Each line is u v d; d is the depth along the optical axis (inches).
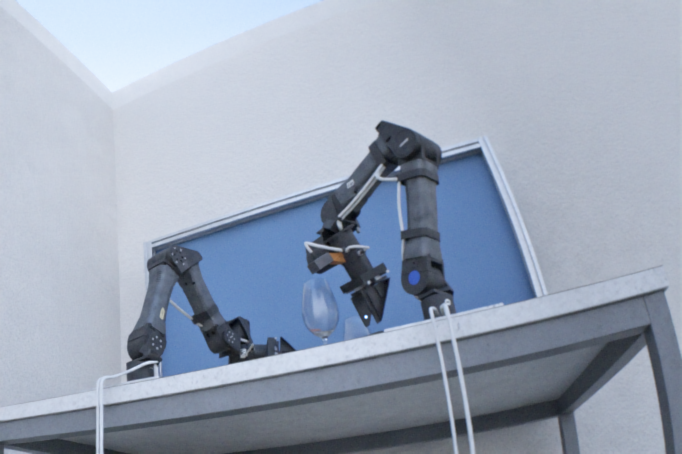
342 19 79.80
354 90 75.60
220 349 52.61
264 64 88.86
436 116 65.33
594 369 29.59
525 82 55.67
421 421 50.29
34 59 90.23
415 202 32.31
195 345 78.15
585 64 48.15
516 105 56.54
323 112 78.60
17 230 76.17
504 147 57.37
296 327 68.63
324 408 43.05
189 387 37.31
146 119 104.34
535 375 33.77
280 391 33.27
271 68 87.61
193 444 60.60
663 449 35.13
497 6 59.45
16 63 85.20
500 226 52.73
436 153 32.15
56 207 85.49
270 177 82.35
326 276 67.57
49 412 45.08
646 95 40.09
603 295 20.36
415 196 32.32
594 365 29.49
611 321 20.02
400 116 69.38
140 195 99.48
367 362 29.98
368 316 40.66
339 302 65.48
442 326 27.02
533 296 48.42
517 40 56.80
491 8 60.24
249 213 76.30
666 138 37.89
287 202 72.56
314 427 51.45
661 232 39.04
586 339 21.02
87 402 42.79
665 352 17.05
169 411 38.24
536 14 54.25
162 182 96.90
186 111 98.02
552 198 51.61
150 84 106.66
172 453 67.64
